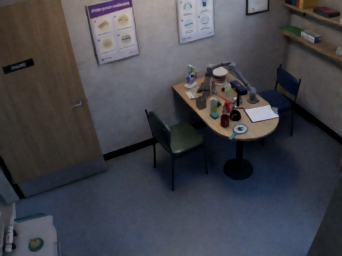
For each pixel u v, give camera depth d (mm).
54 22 2471
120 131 3604
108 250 2740
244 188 3202
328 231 984
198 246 2706
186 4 3068
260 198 3072
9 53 2443
